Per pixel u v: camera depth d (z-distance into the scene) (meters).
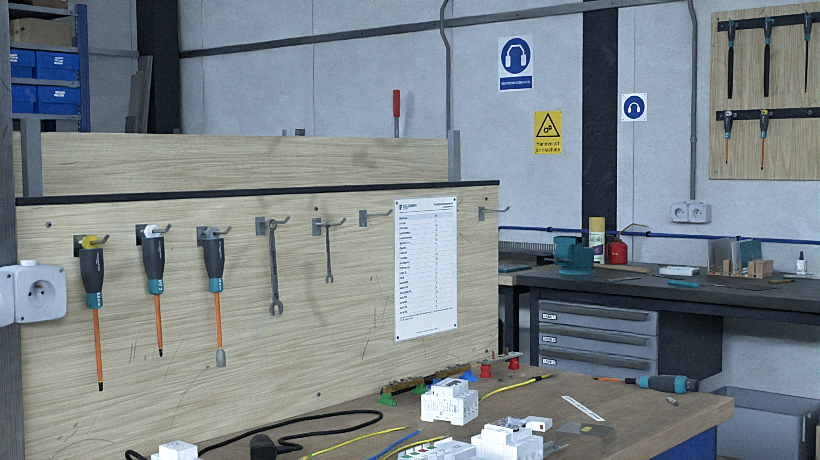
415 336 2.115
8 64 1.379
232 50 5.966
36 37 5.281
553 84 4.536
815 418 3.571
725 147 4.004
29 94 5.246
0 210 1.379
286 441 1.691
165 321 1.624
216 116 6.136
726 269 3.739
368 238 1.991
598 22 4.362
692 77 4.074
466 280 2.248
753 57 3.908
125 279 1.563
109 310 1.543
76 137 1.584
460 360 2.243
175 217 1.631
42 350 1.459
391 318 2.055
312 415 1.861
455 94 4.908
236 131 6.019
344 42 5.384
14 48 5.459
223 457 1.602
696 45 4.061
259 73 5.851
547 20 4.537
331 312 1.919
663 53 4.175
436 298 2.164
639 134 4.269
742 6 3.943
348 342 1.959
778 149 3.865
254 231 1.762
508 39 4.679
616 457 1.612
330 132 5.494
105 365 1.542
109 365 1.547
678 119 4.148
